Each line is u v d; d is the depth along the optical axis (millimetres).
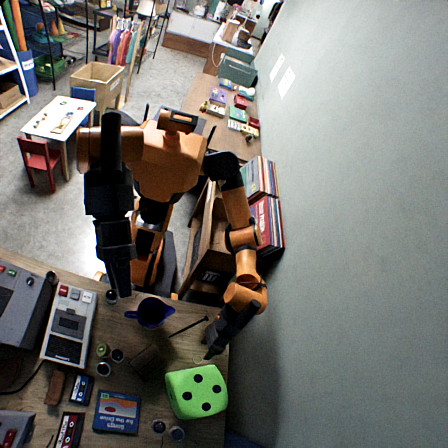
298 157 1286
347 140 901
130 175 394
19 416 472
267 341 1093
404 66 626
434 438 349
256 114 2243
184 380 616
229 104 2169
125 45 2112
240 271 793
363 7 891
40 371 573
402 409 410
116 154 341
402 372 441
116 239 365
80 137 339
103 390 617
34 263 752
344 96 960
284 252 1189
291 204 1243
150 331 808
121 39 2082
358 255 724
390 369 473
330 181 966
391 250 599
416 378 407
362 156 800
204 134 1740
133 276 1160
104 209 356
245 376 1173
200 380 633
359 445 465
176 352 798
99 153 358
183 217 2214
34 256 1487
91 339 706
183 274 1910
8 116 2052
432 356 393
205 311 928
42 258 1510
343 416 540
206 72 3558
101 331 737
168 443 595
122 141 378
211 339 746
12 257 720
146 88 3265
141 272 1164
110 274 420
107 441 541
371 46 799
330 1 1236
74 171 2033
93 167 365
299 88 1462
